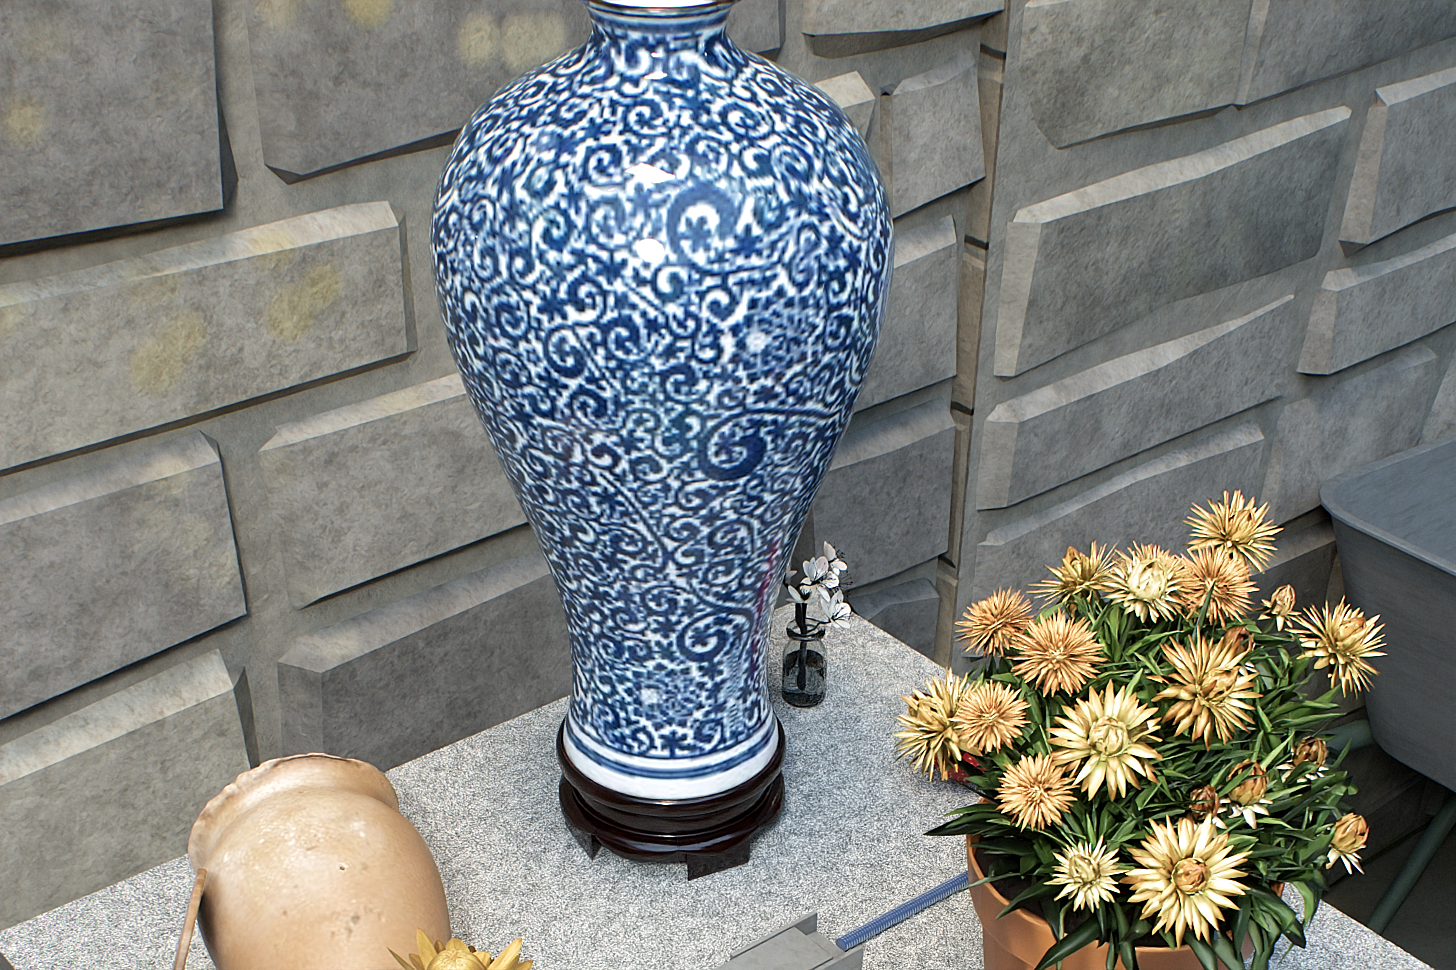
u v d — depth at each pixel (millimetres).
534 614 1342
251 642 1225
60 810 1175
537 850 972
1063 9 1346
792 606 1151
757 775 943
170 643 1163
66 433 1064
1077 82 1392
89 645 1129
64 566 1101
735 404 762
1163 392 1631
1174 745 732
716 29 741
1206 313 1635
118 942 914
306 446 1163
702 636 872
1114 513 1675
